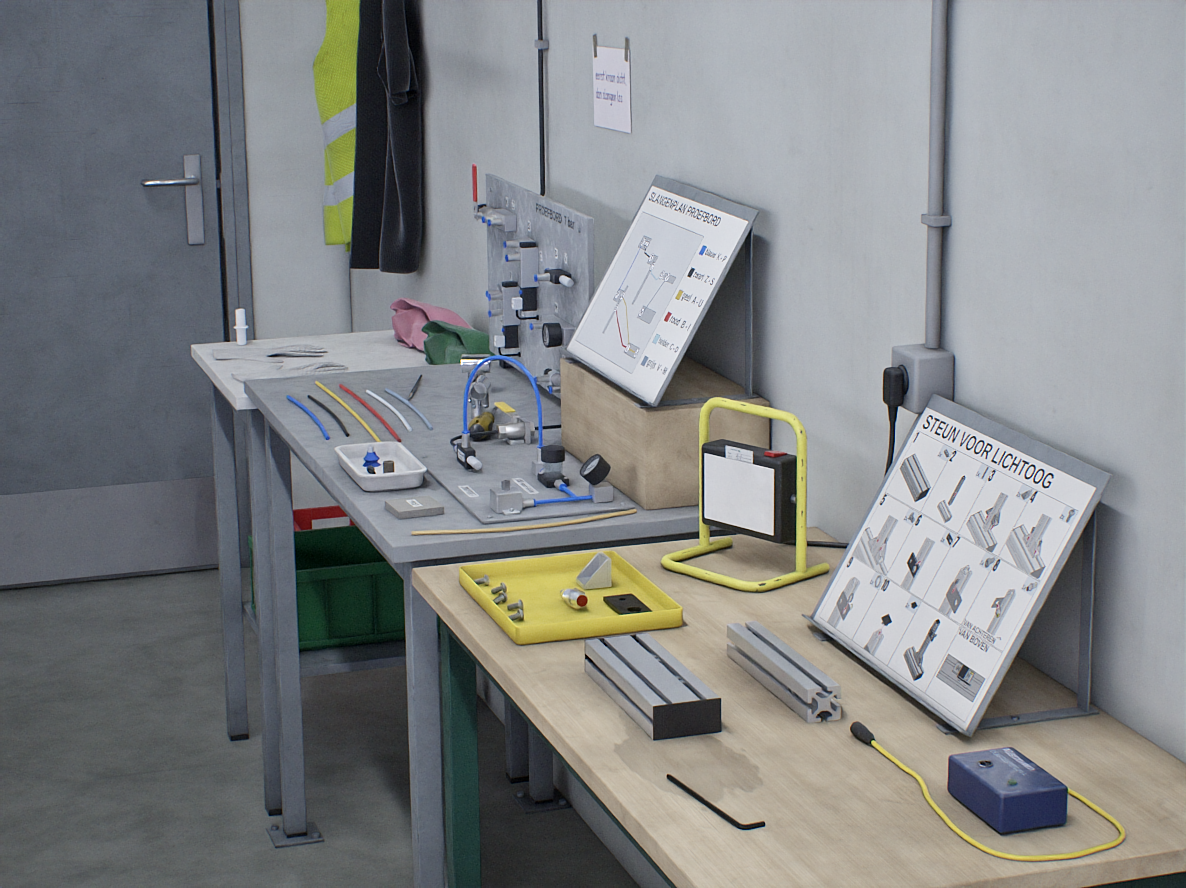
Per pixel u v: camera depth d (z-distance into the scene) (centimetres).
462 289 528.7
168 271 622.4
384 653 482.2
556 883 445.9
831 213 333.8
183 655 576.0
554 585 320.9
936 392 301.1
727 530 360.0
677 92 388.3
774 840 238.1
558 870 451.6
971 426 289.7
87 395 622.9
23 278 611.3
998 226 287.1
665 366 356.1
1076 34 265.7
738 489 324.8
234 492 507.5
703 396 364.0
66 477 625.9
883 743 263.6
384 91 553.5
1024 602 264.4
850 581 298.5
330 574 481.1
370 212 558.5
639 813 245.2
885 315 319.7
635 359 366.9
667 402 359.0
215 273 626.3
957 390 301.2
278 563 453.6
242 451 639.0
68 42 601.9
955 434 292.0
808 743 263.8
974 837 238.2
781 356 355.7
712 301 381.2
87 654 577.7
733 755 260.6
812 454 347.6
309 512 620.2
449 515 356.7
